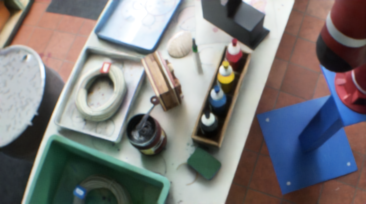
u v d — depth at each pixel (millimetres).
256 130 1934
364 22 565
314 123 1582
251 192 1892
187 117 1077
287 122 1939
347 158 1944
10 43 1867
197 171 1051
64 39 1907
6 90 1132
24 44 1881
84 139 1041
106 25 1088
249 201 1886
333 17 612
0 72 1138
